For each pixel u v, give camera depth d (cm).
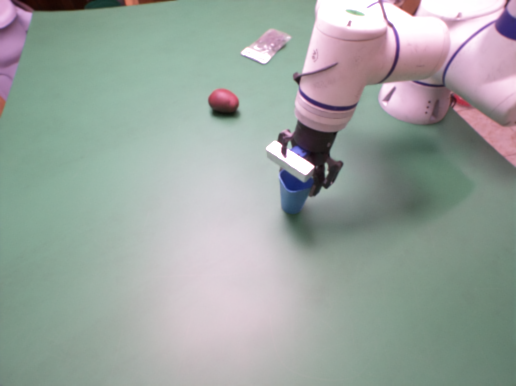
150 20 131.0
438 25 49.8
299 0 143.3
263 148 85.1
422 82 83.7
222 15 133.6
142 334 56.4
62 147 85.2
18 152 84.1
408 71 49.8
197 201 74.2
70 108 95.4
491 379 52.8
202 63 110.6
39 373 52.9
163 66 109.4
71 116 93.1
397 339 55.9
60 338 55.9
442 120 92.3
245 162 81.9
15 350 55.1
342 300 60.2
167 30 125.4
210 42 119.5
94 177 78.7
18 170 80.1
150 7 138.8
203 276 63.0
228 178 78.6
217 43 119.0
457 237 68.5
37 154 83.6
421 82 83.8
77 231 69.3
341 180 78.2
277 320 57.9
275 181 78.0
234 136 88.0
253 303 59.8
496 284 62.1
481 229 69.7
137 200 74.4
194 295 60.7
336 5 45.4
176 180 78.2
